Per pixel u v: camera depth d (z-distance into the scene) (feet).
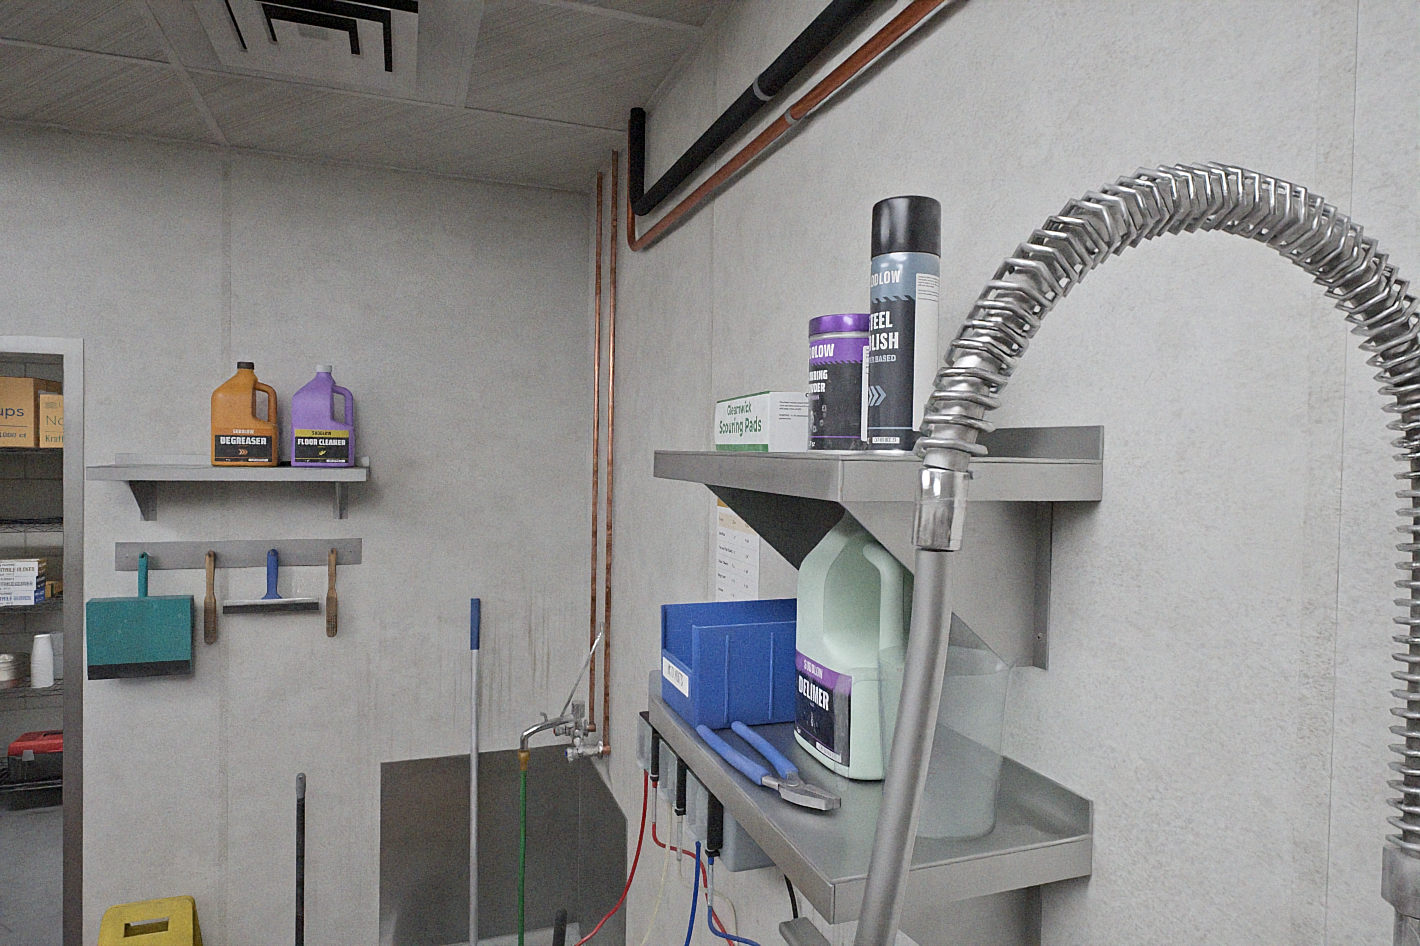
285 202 8.293
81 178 7.721
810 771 2.916
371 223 8.563
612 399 8.016
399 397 8.698
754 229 4.913
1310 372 1.890
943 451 1.078
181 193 7.992
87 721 7.850
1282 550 1.949
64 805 7.800
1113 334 2.420
